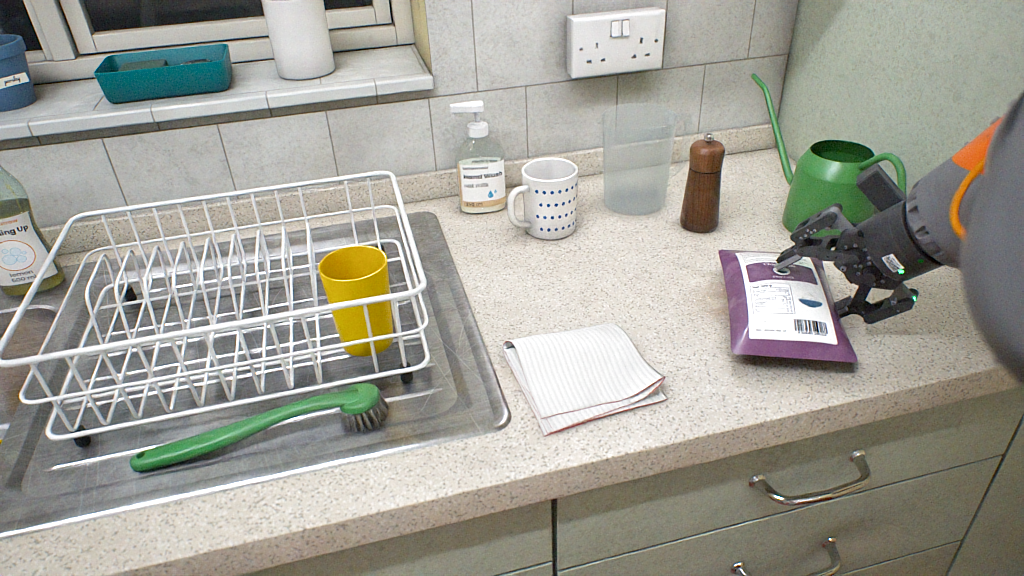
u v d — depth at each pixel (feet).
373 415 2.335
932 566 3.346
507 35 3.455
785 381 2.494
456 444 2.302
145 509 2.129
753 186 3.775
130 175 3.347
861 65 3.395
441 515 2.171
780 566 2.985
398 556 2.321
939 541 3.232
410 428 2.360
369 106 3.465
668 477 2.468
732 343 2.530
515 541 2.437
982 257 0.922
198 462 2.297
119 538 2.045
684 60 3.765
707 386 2.487
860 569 3.185
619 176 3.940
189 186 3.445
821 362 2.571
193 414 2.378
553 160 3.402
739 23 3.735
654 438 2.292
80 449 2.366
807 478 2.691
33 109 3.229
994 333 0.924
